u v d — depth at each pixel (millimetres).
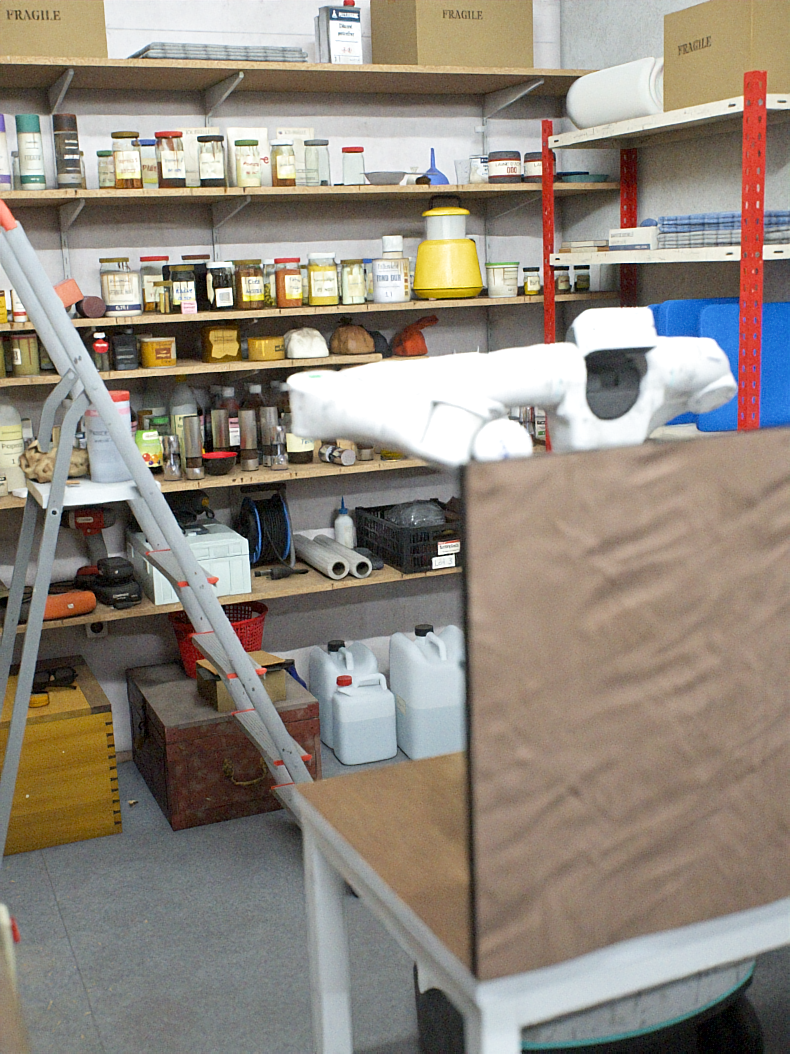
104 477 2899
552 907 1375
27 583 3911
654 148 3841
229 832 3580
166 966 2903
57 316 2694
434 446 1759
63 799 3520
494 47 3767
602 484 1308
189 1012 2720
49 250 3762
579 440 2112
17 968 2919
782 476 1401
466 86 3968
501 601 1281
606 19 4000
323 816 1791
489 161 3872
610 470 1309
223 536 3753
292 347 3664
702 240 3173
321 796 1859
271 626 4245
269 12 3884
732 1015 2368
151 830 3611
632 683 1370
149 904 3190
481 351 4361
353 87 3894
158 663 4117
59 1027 2684
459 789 1865
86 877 3345
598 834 1387
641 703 1379
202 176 3493
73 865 3416
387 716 4022
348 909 3128
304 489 4203
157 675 3977
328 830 1768
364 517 4151
